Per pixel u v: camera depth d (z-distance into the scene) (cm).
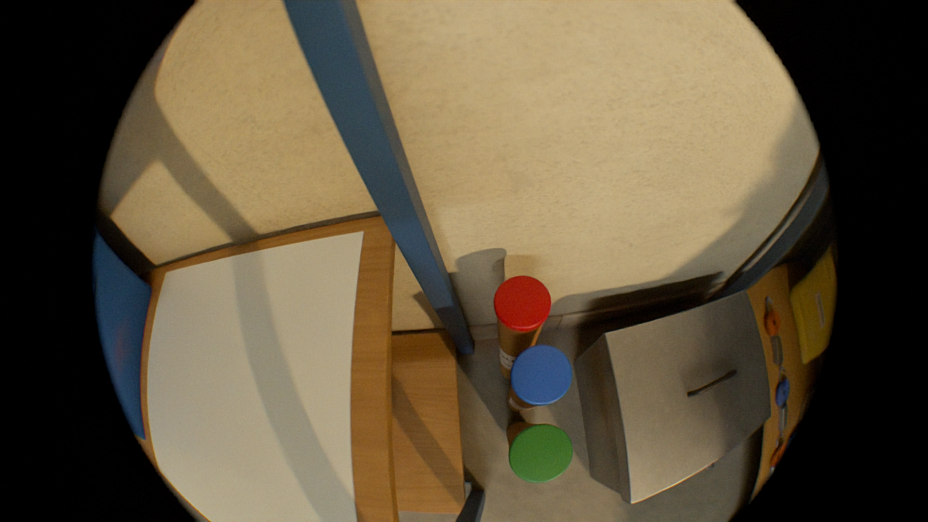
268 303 28.8
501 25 17.0
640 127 25.0
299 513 16.9
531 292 35.6
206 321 28.7
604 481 46.9
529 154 28.7
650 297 69.0
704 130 23.9
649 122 24.3
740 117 20.8
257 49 14.9
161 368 25.3
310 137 24.3
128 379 19.8
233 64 15.1
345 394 23.2
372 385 23.6
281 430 21.5
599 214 37.8
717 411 36.4
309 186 29.8
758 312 52.6
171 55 9.9
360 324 26.6
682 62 17.4
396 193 25.6
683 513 42.0
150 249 33.9
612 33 16.6
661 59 17.8
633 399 42.2
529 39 18.0
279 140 23.7
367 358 24.9
